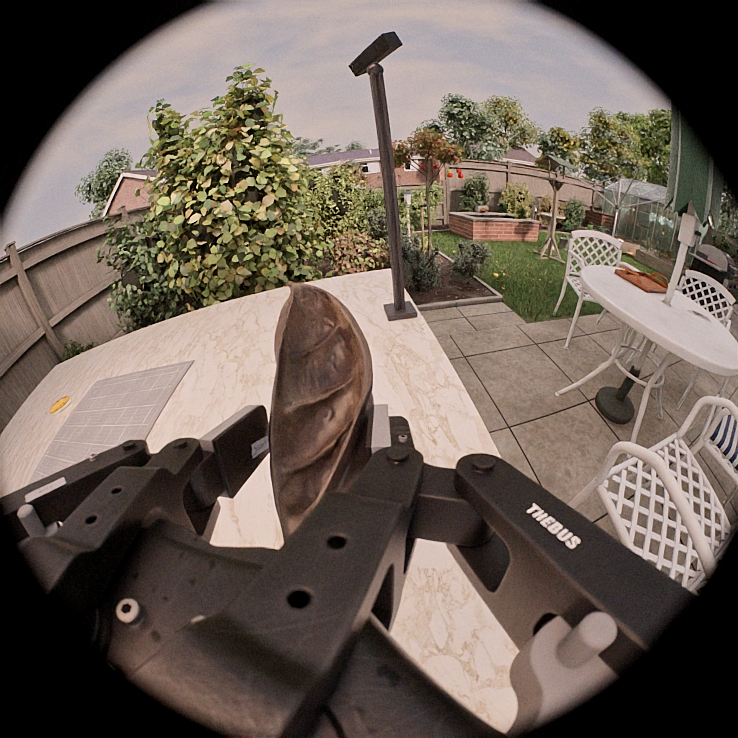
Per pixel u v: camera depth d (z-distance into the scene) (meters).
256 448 0.089
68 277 1.312
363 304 0.571
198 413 0.346
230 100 0.734
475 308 2.135
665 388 1.057
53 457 0.256
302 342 0.138
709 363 0.356
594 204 5.512
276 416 0.103
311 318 0.150
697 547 0.125
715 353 0.368
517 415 1.191
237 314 0.639
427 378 0.355
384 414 0.085
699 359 0.384
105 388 0.441
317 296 0.150
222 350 0.493
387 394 0.340
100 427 0.328
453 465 0.245
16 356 0.726
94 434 0.313
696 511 0.443
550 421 1.121
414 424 0.295
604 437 0.959
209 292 1.271
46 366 1.082
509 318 1.952
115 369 0.518
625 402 1.010
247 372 0.417
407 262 2.246
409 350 0.412
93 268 1.653
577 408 1.143
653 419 0.928
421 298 2.326
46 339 1.086
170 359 0.501
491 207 5.730
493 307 2.125
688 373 1.079
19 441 0.285
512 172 5.083
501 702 0.061
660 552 0.256
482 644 0.107
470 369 1.519
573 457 0.932
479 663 0.095
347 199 3.047
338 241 2.403
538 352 1.562
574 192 5.326
